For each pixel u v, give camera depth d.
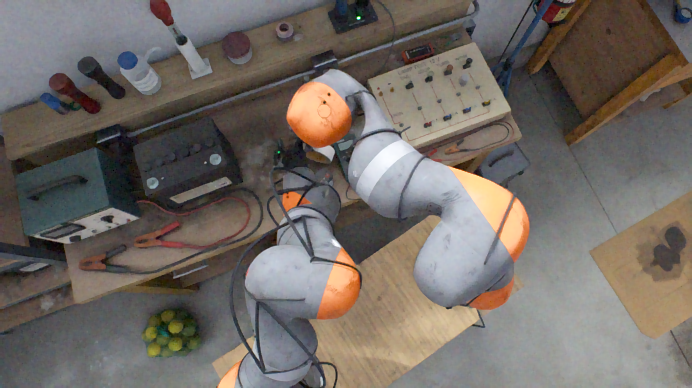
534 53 2.379
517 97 2.471
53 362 2.127
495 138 1.445
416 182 0.680
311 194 1.116
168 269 1.348
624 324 2.131
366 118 0.775
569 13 2.005
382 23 1.357
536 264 2.217
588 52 2.040
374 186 0.704
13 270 1.584
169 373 2.105
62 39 1.155
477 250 0.623
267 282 0.736
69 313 2.189
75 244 1.372
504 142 1.437
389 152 0.704
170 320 2.055
